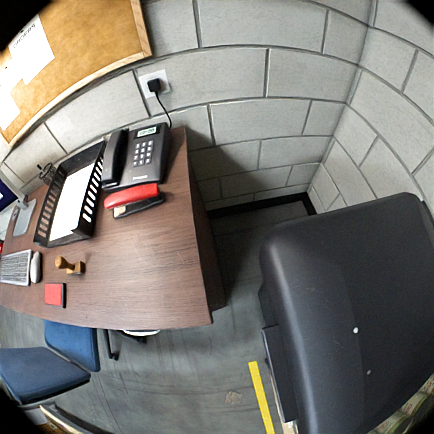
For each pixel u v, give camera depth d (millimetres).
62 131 377
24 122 233
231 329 883
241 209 1192
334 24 222
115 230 372
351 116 539
